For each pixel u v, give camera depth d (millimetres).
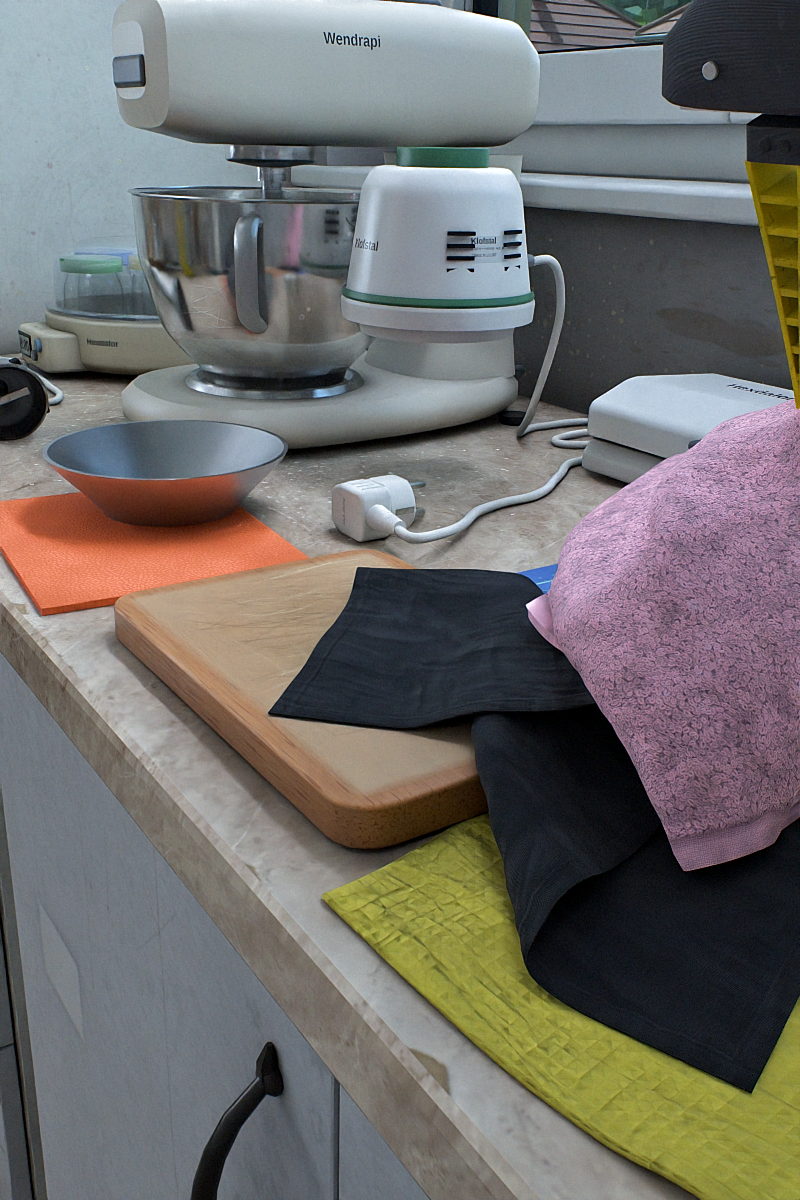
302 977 356
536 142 1234
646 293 988
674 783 381
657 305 980
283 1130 452
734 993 334
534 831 374
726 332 923
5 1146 1082
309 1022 358
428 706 454
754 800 385
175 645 517
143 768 458
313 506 781
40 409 937
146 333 1128
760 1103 298
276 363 897
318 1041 355
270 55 821
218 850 404
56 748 647
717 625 398
